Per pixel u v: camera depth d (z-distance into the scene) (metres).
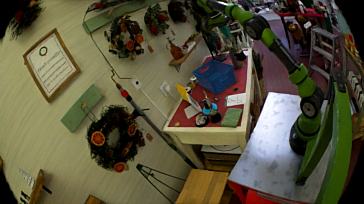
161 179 0.946
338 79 0.091
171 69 1.134
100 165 0.572
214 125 0.785
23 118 0.319
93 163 0.592
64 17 0.460
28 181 0.230
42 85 0.411
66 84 0.519
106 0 0.597
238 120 0.719
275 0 1.954
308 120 0.346
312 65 1.197
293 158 0.426
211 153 1.093
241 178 0.502
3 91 0.202
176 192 1.056
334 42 0.633
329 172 0.054
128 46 0.709
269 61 2.197
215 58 1.378
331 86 0.109
